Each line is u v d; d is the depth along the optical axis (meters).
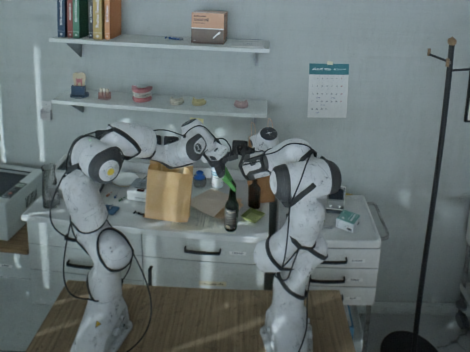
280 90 2.137
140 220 1.751
